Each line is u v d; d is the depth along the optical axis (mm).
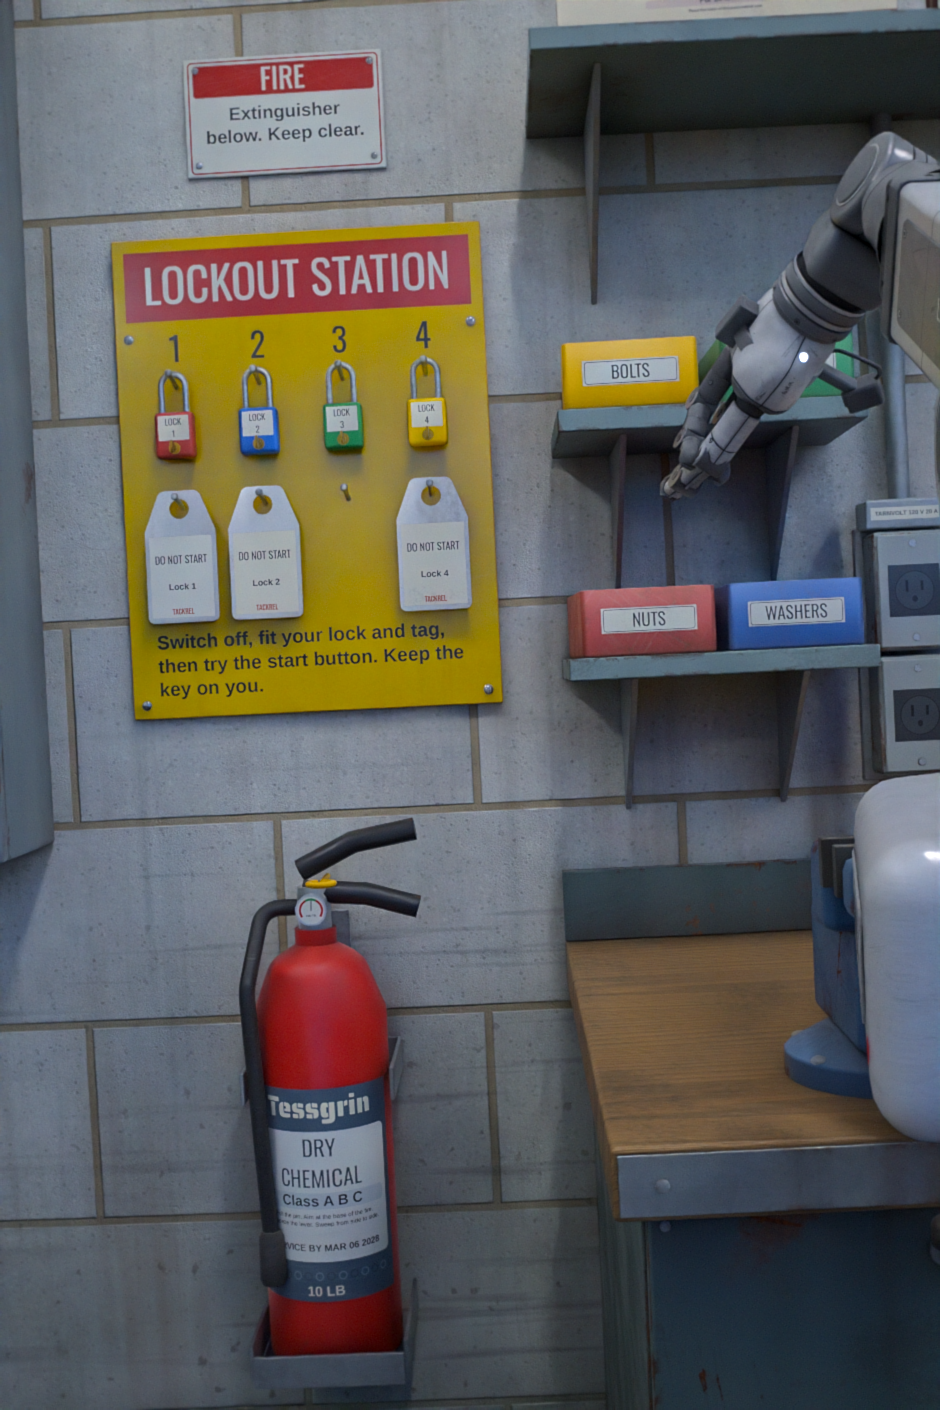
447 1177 1623
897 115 1570
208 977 1623
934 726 1542
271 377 1598
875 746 1573
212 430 1600
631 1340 1133
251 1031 1487
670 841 1611
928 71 1450
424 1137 1623
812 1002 1265
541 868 1614
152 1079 1627
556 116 1530
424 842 1616
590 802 1612
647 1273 970
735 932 1590
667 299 1599
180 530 1582
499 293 1602
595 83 1409
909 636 1540
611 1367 1466
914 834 480
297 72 1597
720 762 1608
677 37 1356
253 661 1605
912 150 966
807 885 1588
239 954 1622
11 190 1573
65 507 1615
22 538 1561
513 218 1600
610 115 1535
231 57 1602
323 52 1596
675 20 1356
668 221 1597
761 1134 926
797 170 1594
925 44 1383
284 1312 1499
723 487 1602
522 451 1605
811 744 1606
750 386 1055
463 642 1600
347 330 1596
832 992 1053
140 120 1605
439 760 1614
